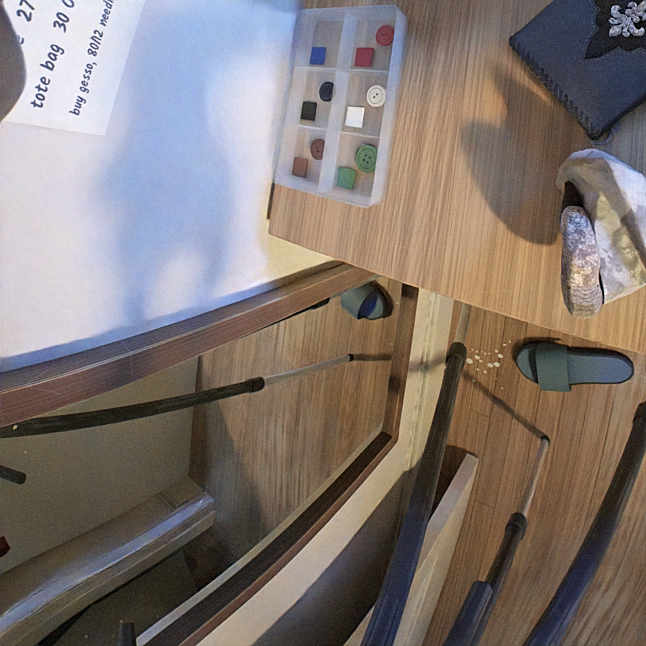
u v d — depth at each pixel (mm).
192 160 365
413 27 382
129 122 311
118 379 277
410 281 339
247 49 416
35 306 249
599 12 281
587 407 840
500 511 872
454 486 818
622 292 210
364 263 363
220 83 389
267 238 456
